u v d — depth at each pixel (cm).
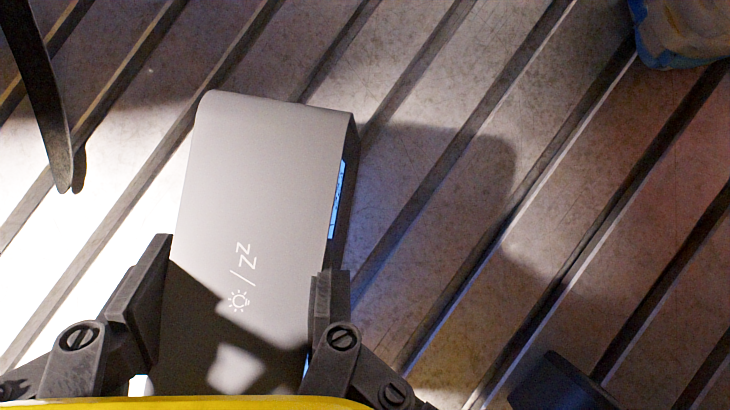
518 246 21.4
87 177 22.1
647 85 21.5
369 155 21.7
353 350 11.2
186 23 22.2
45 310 22.5
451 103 21.7
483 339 21.3
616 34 21.6
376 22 22.0
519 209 21.9
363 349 11.9
